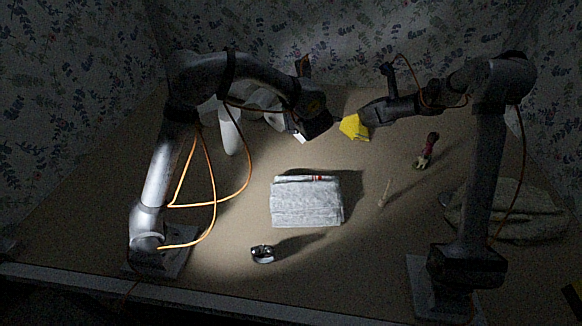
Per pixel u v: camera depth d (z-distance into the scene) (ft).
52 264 2.132
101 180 2.776
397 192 2.659
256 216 2.457
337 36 3.728
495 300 1.938
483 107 1.520
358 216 2.456
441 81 2.179
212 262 2.143
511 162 2.965
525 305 1.914
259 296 1.958
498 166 1.549
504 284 2.019
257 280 2.041
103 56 3.116
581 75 2.533
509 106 3.464
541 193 2.538
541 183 2.743
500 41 3.479
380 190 2.678
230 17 3.761
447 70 3.827
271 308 1.910
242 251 2.211
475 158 1.595
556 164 2.699
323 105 1.759
